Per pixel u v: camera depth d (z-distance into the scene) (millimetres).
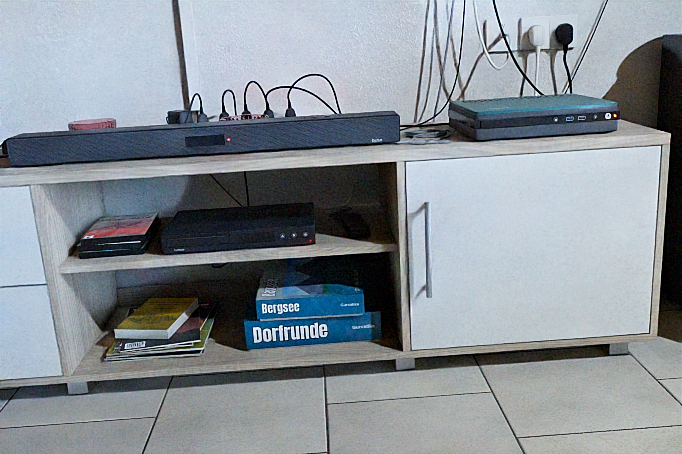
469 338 1502
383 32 1769
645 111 1854
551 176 1416
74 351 1510
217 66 1772
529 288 1478
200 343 1555
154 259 1458
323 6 1746
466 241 1444
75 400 1518
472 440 1288
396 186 1420
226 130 1430
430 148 1390
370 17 1758
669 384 1443
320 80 1793
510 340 1508
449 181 1409
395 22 1764
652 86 1838
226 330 1666
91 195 1693
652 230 1457
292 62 1778
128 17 1731
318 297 1505
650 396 1402
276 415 1412
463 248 1448
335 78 1794
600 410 1362
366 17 1758
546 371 1525
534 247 1455
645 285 1489
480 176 1409
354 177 1864
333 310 1514
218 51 1763
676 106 1706
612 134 1430
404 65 1793
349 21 1759
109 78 1767
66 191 1526
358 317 1538
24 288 1426
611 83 1831
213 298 1861
